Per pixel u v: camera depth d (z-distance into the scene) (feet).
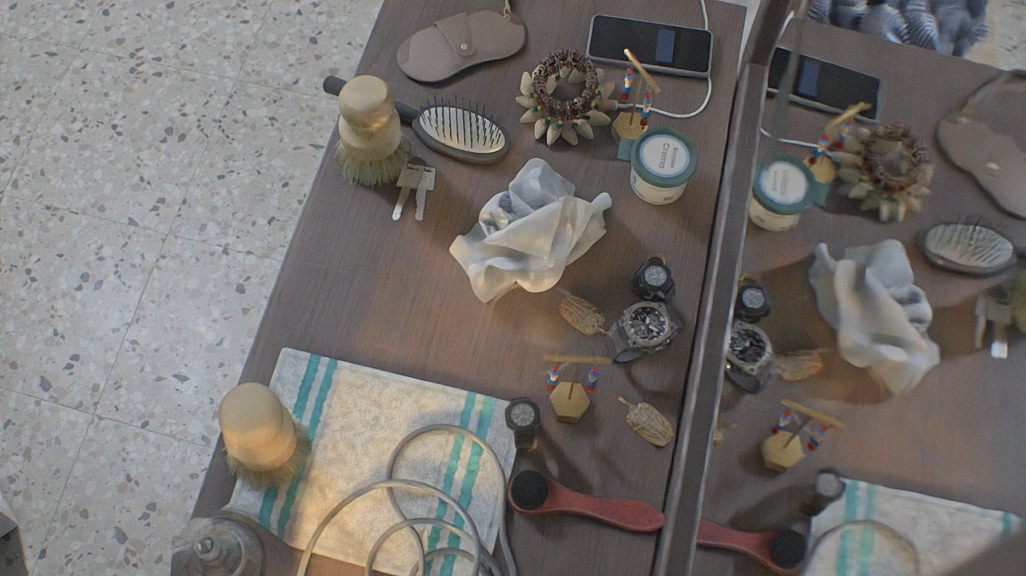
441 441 3.487
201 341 6.679
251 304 6.810
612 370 3.637
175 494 6.221
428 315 3.707
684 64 4.199
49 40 7.749
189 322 6.736
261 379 3.576
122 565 6.008
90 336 6.663
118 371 6.562
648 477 3.469
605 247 3.854
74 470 6.255
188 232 7.032
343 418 3.509
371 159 3.843
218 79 7.616
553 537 3.369
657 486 3.456
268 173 7.263
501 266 3.605
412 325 3.688
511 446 3.487
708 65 4.199
